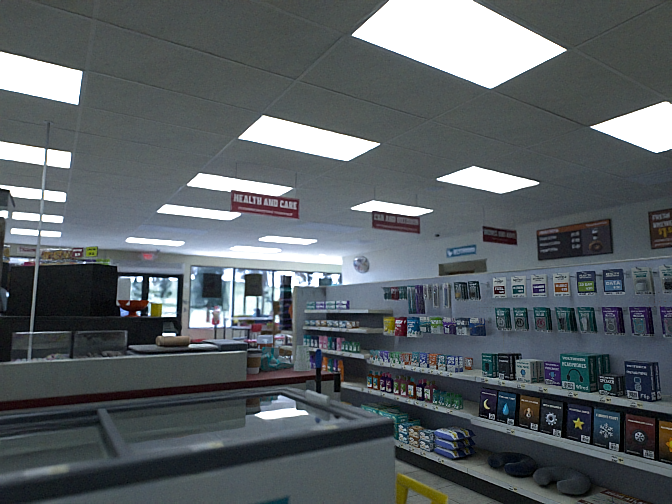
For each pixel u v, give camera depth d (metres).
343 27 2.514
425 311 3.873
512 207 6.885
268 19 2.445
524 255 8.060
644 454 2.132
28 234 9.370
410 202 6.573
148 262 11.953
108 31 2.552
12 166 4.946
